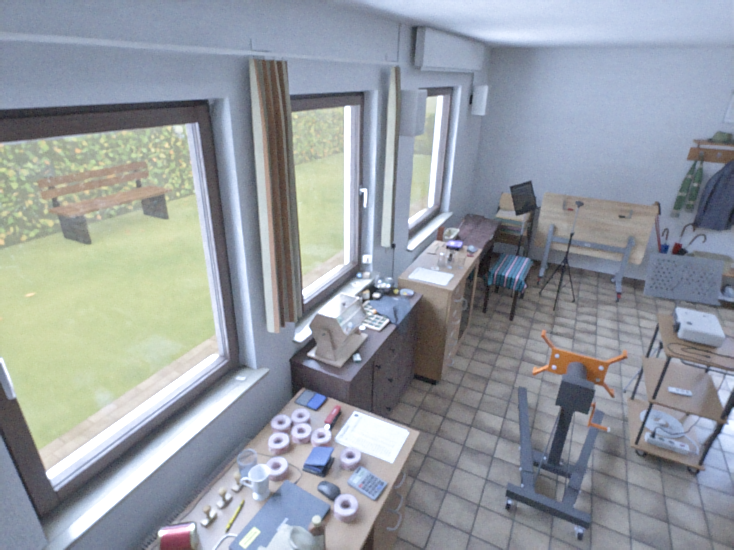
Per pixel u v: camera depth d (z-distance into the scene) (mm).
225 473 1889
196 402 1984
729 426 3252
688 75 4474
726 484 2785
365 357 2497
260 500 1773
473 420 3234
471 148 5346
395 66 2935
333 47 2232
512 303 4478
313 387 2471
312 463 1880
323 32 2129
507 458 2921
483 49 4440
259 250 2036
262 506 1720
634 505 2628
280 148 1859
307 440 2053
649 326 4531
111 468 1650
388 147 2928
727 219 4693
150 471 1643
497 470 2830
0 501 1231
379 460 1974
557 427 2584
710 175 4696
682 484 2775
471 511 2560
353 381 2379
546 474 2813
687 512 2597
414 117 2938
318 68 2154
